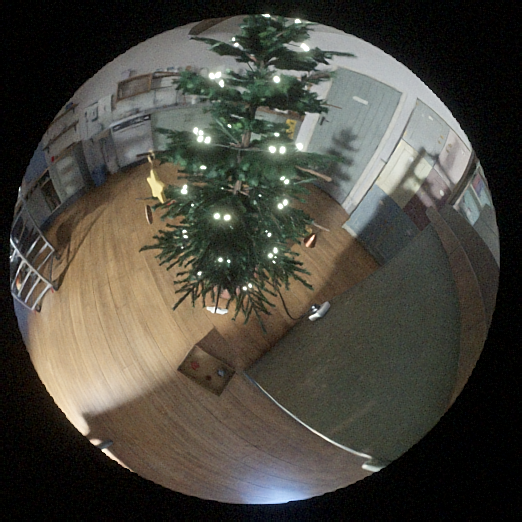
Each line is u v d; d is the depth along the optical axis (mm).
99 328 557
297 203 1620
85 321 527
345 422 82
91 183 1293
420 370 57
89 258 766
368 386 114
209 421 464
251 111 218
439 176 399
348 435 57
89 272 713
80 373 285
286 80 87
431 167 433
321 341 388
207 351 706
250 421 503
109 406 270
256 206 381
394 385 77
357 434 50
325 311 600
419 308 133
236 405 556
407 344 111
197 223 307
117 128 867
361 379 138
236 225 327
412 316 139
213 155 218
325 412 125
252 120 220
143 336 650
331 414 113
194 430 401
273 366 483
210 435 401
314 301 998
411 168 626
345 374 179
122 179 1398
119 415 266
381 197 1025
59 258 604
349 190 1674
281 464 271
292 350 507
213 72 1149
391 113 576
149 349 621
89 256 774
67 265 638
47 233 612
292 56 75
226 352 725
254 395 607
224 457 296
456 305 53
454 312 52
